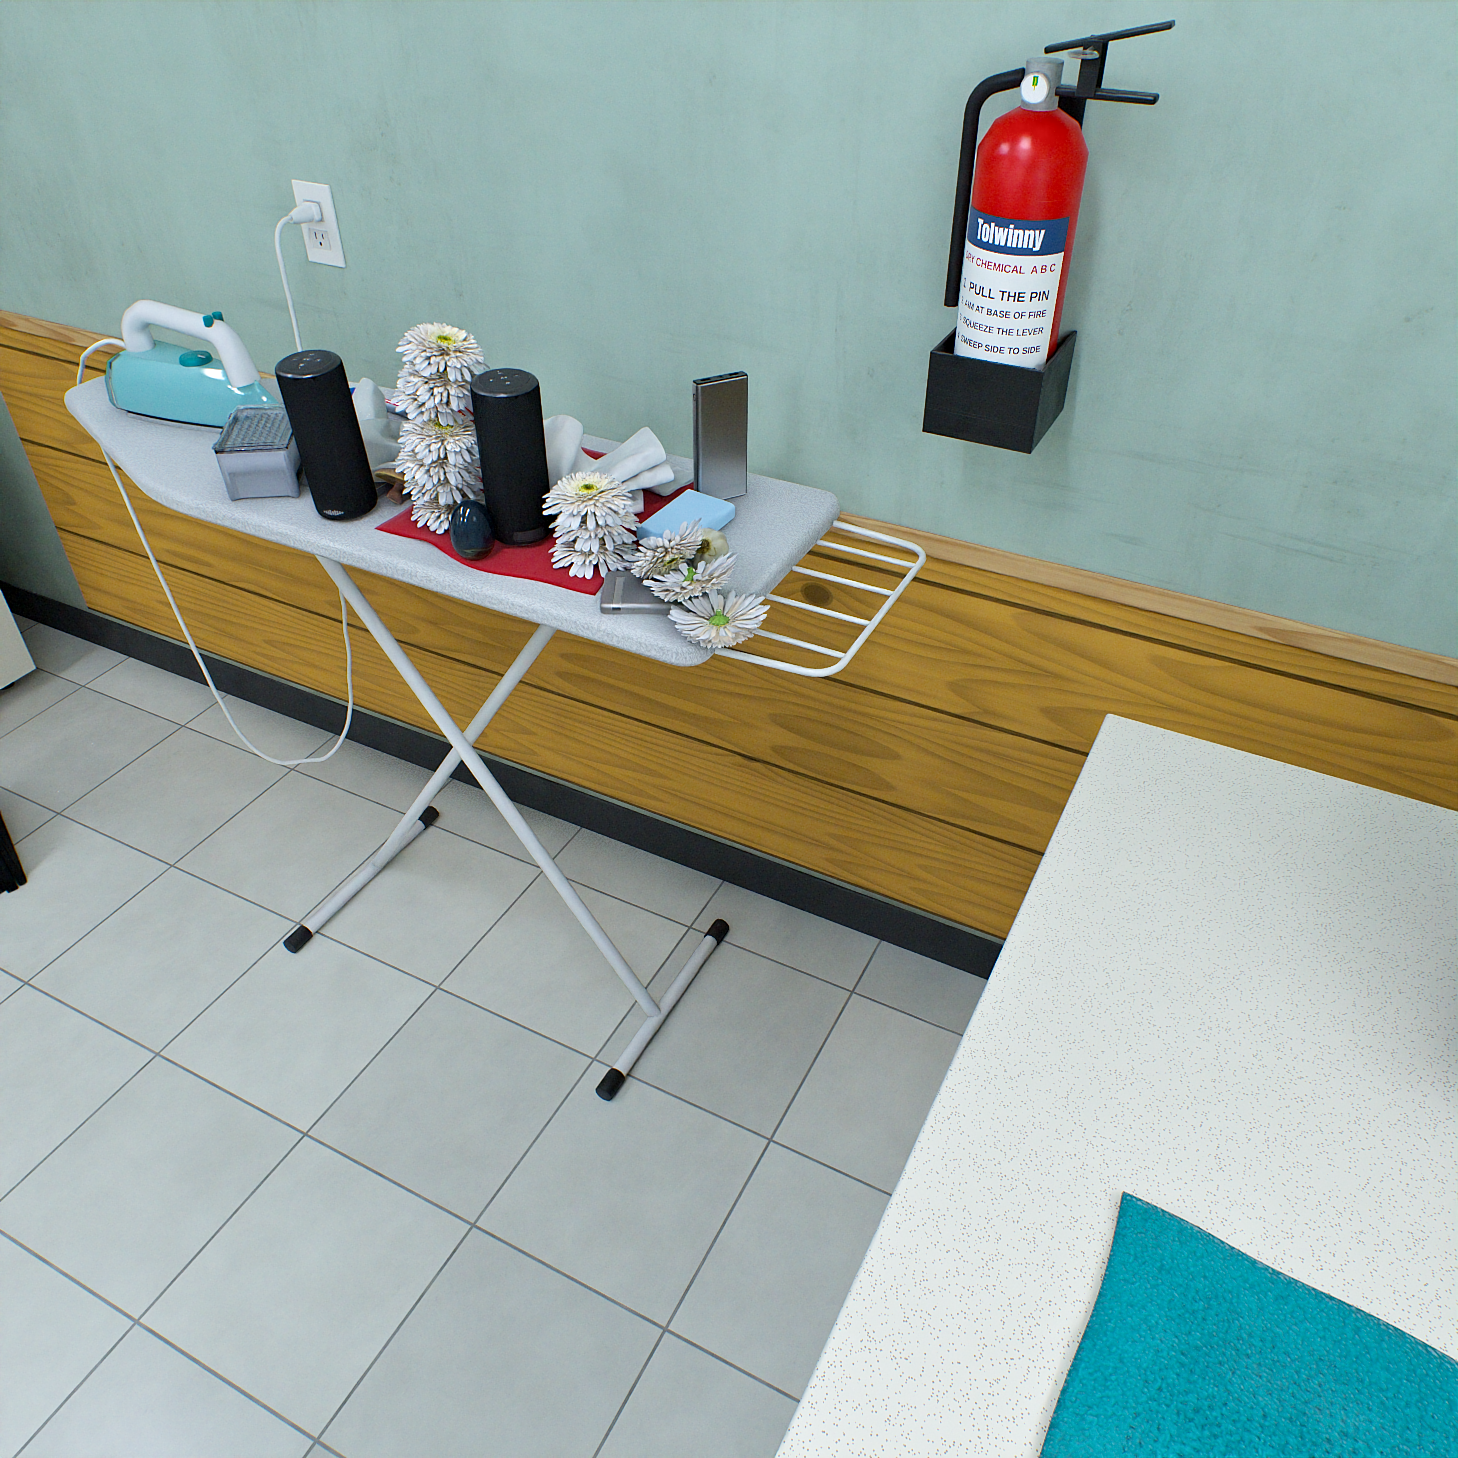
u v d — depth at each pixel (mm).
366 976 1975
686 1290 1564
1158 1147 750
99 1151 1723
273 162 1714
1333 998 842
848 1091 1801
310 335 1873
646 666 1930
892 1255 695
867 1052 1857
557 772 2197
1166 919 901
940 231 1328
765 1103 1785
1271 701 1453
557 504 1258
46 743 2455
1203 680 1480
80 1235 1624
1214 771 1035
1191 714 1514
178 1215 1646
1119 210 1231
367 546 1342
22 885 2137
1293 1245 700
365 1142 1734
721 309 1510
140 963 1998
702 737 1962
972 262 1222
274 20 1579
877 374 1460
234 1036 1881
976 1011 834
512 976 1975
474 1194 1670
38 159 1938
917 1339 658
